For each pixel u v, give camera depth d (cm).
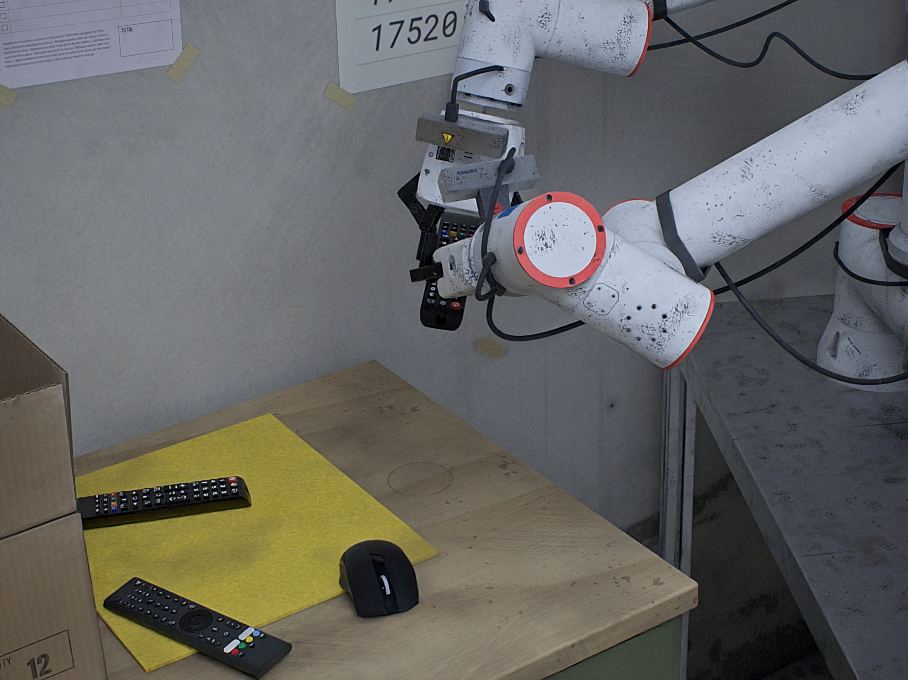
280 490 178.2
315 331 204.5
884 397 197.7
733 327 216.5
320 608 158.9
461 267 146.4
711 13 223.2
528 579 162.0
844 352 200.1
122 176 181.7
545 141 214.7
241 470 182.4
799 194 139.6
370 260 205.4
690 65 224.5
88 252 182.7
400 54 196.7
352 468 182.8
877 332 197.3
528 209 131.2
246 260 194.9
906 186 179.3
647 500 252.4
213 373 198.1
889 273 184.1
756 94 233.8
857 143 137.3
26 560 138.4
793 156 138.9
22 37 169.3
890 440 188.3
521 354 226.1
